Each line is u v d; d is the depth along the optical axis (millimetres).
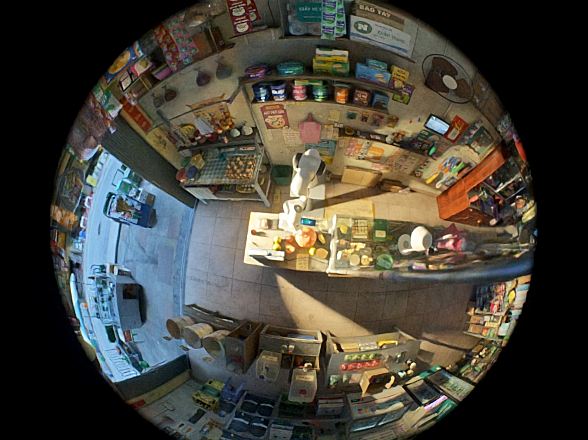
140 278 2367
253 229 1578
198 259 2367
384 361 1131
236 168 1615
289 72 744
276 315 2083
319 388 1671
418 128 1113
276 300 2138
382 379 1011
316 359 1465
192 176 1679
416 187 2217
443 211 2059
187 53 323
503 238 66
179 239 2484
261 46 609
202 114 1296
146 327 2067
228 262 2319
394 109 1023
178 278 2312
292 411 1275
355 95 941
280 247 1504
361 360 1180
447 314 1702
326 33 309
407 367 1036
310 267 1481
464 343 1292
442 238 1100
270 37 525
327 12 165
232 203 2544
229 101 888
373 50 506
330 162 2115
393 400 950
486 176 862
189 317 1795
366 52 549
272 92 1020
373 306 1990
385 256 1281
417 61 404
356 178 2283
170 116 1200
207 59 633
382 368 1100
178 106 1091
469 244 141
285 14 296
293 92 1007
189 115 1272
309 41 558
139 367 1435
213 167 1832
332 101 1048
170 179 1893
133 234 2657
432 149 1218
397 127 1227
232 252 2351
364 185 2429
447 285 1862
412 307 1891
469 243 142
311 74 771
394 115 1093
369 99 1016
